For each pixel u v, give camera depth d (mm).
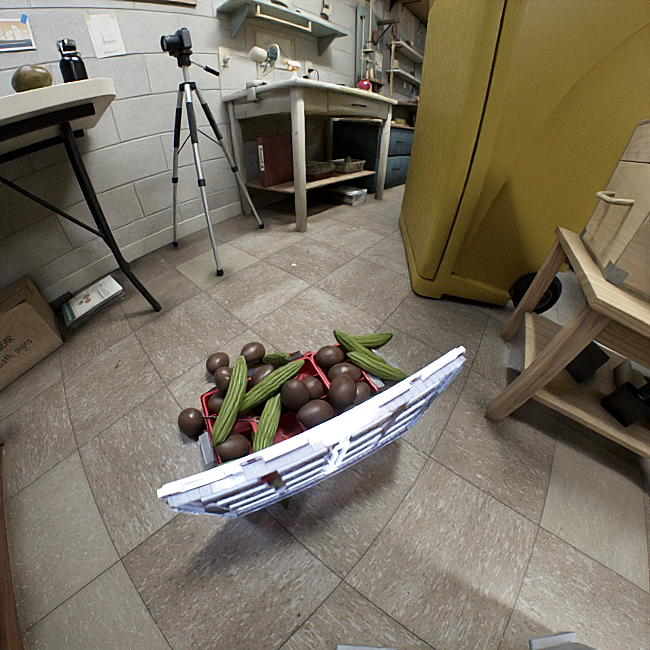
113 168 875
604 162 363
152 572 280
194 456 464
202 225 1395
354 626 227
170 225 1251
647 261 192
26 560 236
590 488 306
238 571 299
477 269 733
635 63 198
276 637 218
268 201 1678
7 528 267
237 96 968
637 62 195
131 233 1102
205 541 336
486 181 530
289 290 896
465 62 368
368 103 1119
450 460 432
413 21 1588
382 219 1428
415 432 491
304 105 867
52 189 715
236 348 698
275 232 1294
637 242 195
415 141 995
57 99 298
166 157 1036
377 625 224
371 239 1206
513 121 401
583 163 393
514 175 500
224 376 477
